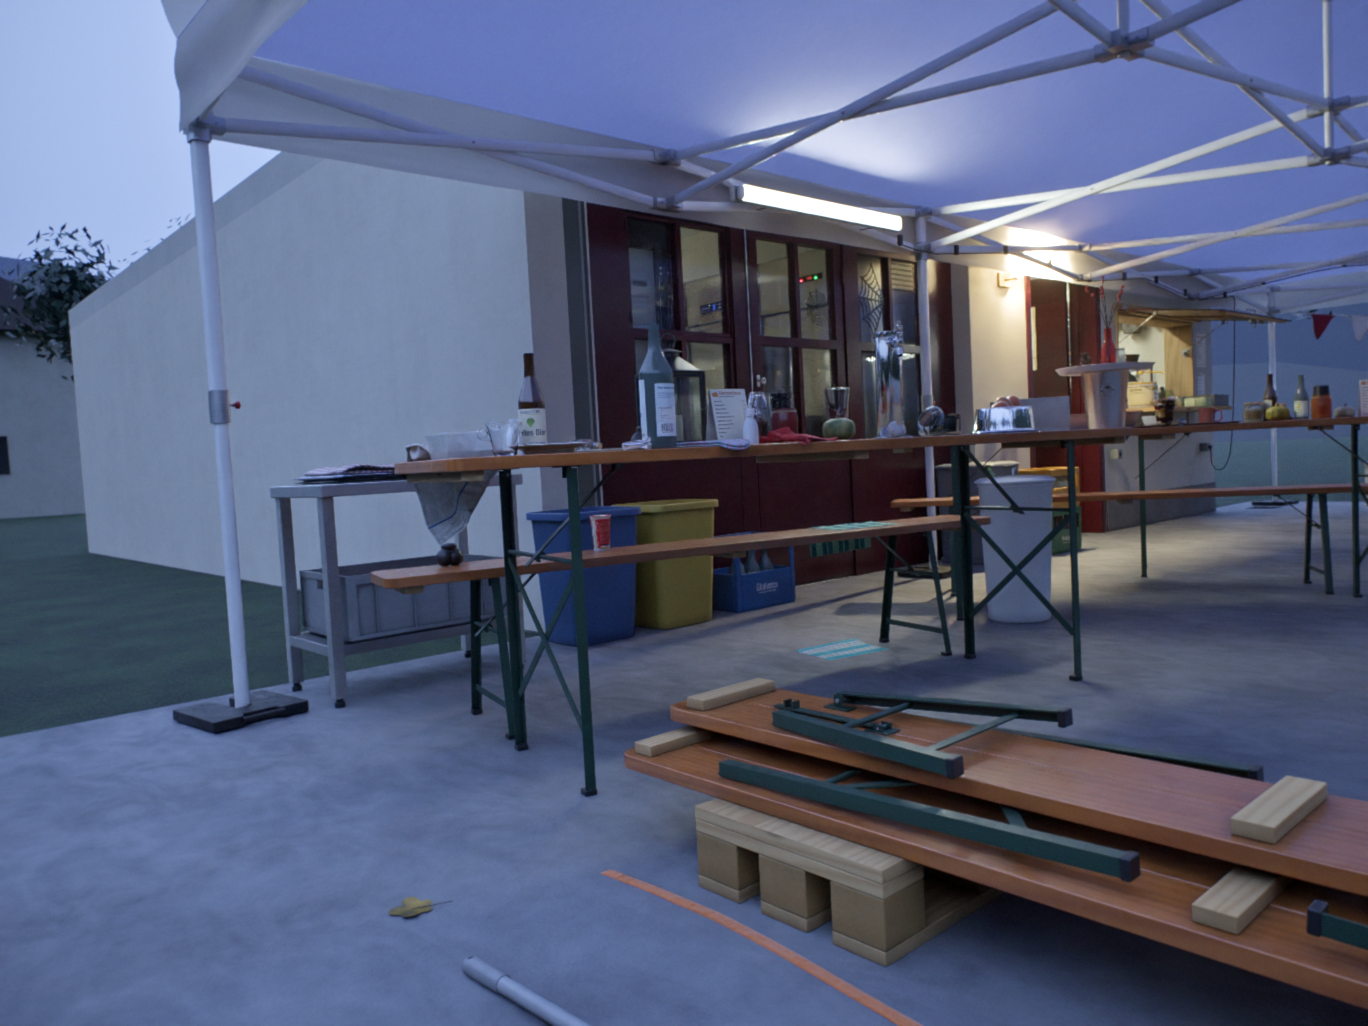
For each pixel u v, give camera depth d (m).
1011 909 1.563
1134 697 2.784
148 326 8.862
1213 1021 1.239
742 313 5.121
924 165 5.043
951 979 1.367
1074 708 2.703
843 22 3.729
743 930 1.537
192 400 8.033
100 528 10.984
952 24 3.909
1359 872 1.110
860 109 3.452
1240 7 4.505
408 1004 1.375
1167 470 8.368
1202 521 8.087
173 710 3.076
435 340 4.905
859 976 1.388
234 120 3.060
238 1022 1.352
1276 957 1.065
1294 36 4.790
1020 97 4.628
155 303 8.635
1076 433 2.951
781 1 3.516
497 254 4.417
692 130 4.190
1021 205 5.901
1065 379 7.622
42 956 1.573
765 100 4.078
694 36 3.583
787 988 1.366
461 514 2.523
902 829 1.471
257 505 7.050
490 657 3.861
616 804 2.134
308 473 3.404
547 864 1.833
